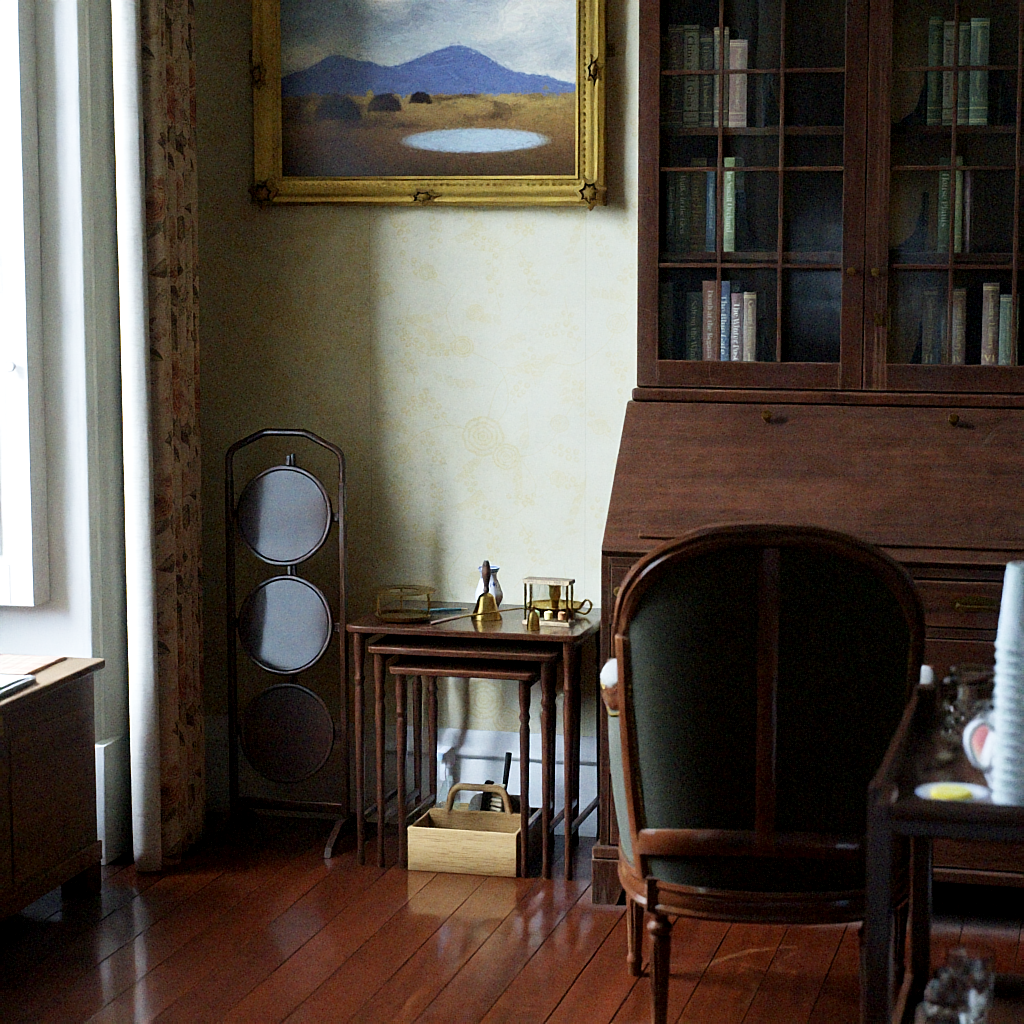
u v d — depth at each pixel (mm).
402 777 5429
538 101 5552
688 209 5302
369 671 5854
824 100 5368
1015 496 4967
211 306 5841
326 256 5751
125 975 4706
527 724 5344
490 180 5602
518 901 5205
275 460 5848
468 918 5081
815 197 5399
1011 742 3159
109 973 4718
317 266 5760
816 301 5428
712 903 4161
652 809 4172
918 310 5373
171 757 5432
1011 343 5094
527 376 5663
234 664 5701
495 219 5636
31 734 4925
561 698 5740
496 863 5397
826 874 4133
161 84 5268
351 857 5557
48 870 5035
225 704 5961
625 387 5607
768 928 5010
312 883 5345
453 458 5734
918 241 5236
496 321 5665
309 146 5704
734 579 4004
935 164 5324
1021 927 5016
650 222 5253
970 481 5009
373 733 5859
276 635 5648
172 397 5415
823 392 5200
